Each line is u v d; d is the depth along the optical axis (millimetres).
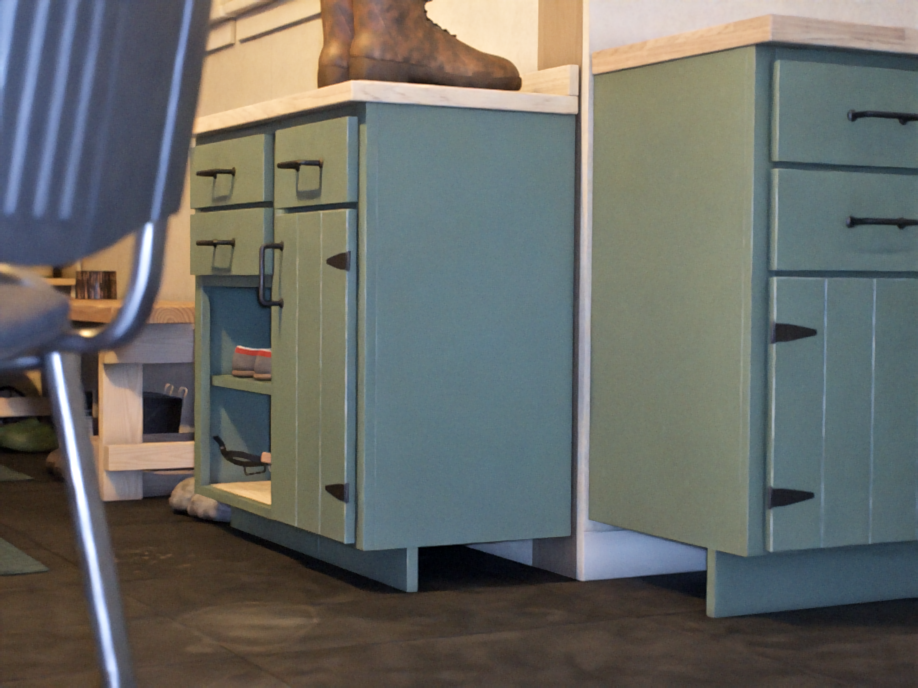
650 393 2625
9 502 3703
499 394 2735
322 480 2722
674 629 2406
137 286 1232
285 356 2854
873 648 2290
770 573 2532
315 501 2748
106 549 1315
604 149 2732
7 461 4529
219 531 3304
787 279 2405
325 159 2697
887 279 2491
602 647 2281
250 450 3363
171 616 2466
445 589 2702
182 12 1183
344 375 2641
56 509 3598
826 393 2446
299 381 2801
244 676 2096
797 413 2423
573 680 2090
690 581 2793
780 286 2400
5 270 1314
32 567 2836
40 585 2706
